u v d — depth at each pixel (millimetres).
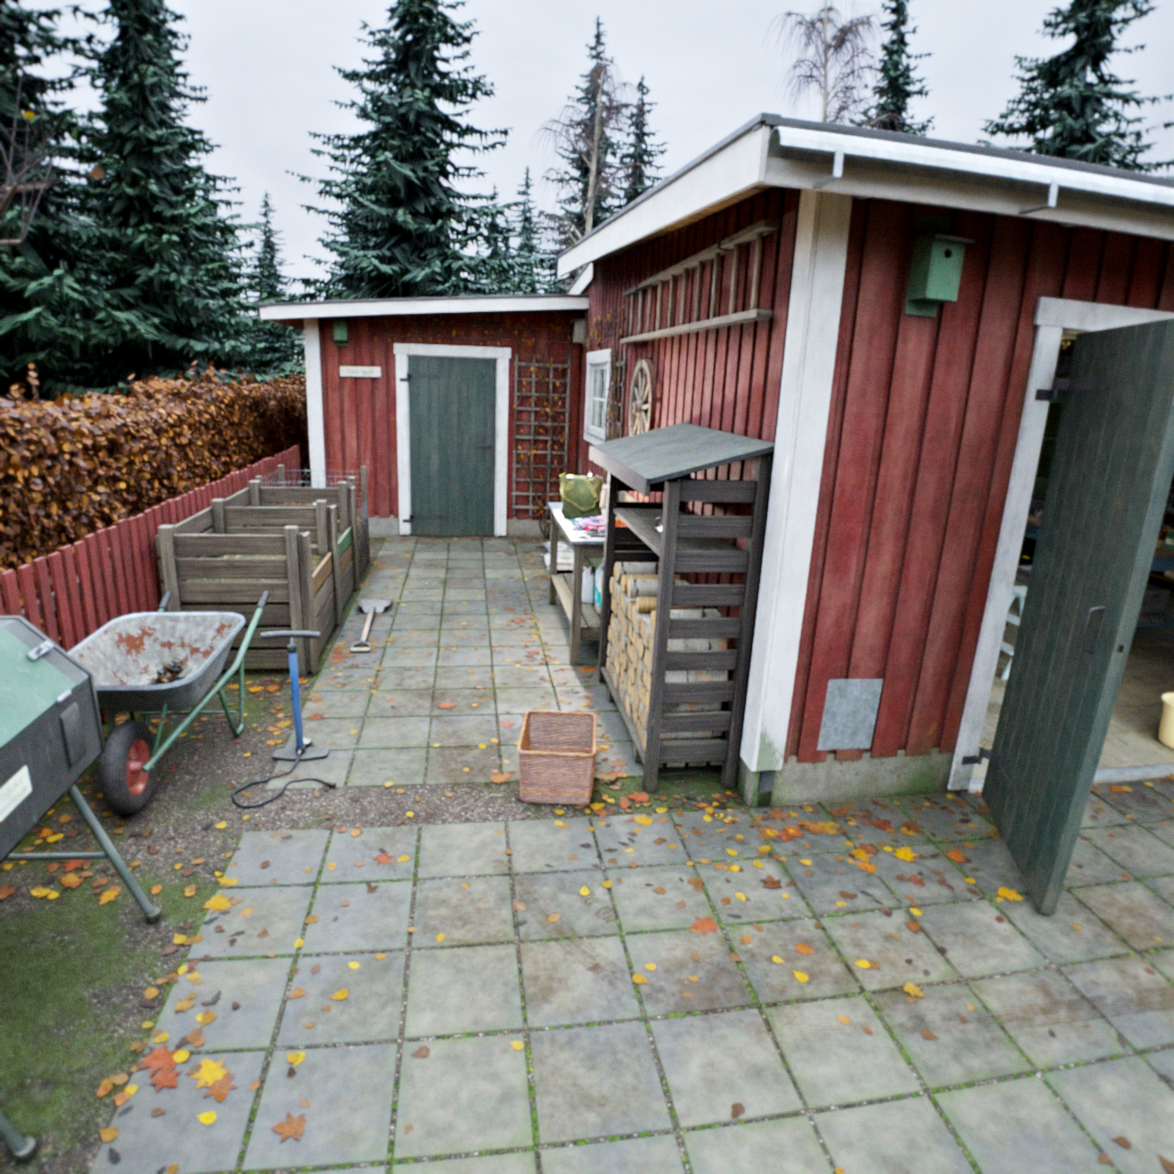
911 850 2972
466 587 6415
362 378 7740
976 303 2779
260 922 2417
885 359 2787
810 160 2190
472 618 5612
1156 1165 1681
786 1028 2100
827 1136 1776
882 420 2855
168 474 5759
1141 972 2319
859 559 3011
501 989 2205
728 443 3213
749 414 3244
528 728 3504
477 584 6521
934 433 2884
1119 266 2807
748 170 2245
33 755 1785
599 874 2761
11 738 1698
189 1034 1973
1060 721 2628
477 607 5880
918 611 3104
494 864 2789
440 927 2448
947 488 2983
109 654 3308
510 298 7398
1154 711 4414
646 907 2593
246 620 4294
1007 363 2869
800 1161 1712
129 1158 1622
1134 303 2862
